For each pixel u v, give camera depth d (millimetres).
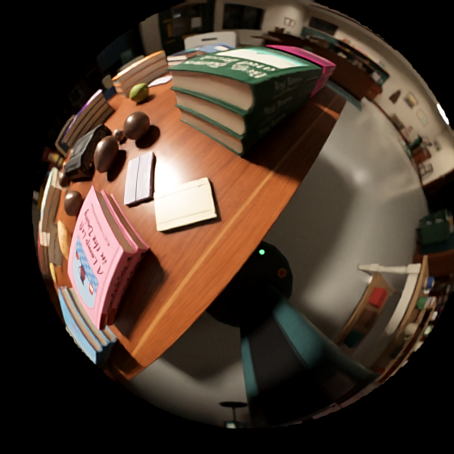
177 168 180
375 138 1504
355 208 1071
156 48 518
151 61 172
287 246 929
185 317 134
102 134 158
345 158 1204
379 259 984
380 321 788
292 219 978
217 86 102
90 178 156
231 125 148
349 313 827
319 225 990
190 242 160
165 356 561
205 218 159
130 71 139
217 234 166
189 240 160
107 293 80
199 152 189
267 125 176
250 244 167
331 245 963
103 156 128
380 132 1653
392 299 874
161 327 123
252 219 174
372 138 1473
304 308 829
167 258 151
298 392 53
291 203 1005
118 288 103
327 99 282
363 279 919
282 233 947
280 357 164
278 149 204
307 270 902
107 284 83
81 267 74
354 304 853
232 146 186
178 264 152
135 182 159
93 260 85
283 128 218
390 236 1069
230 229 169
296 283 873
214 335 716
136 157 178
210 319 751
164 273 146
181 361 576
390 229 1091
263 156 198
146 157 170
